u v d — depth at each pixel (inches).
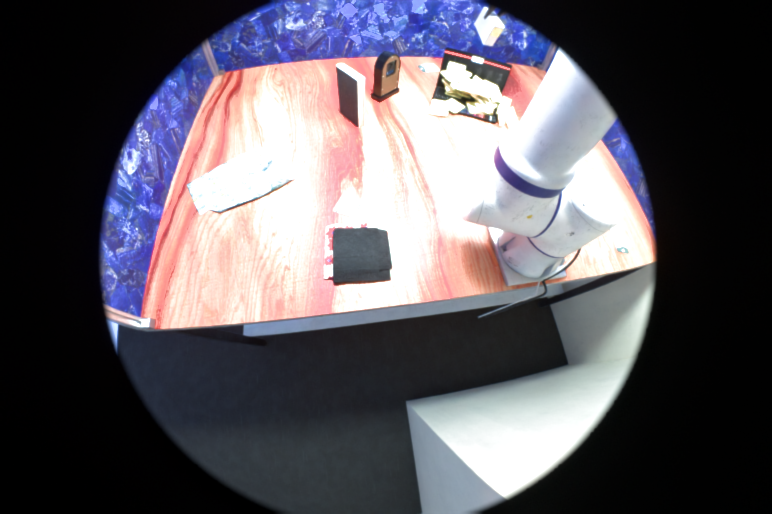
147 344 53.69
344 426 49.81
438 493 28.75
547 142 13.62
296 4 33.99
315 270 26.83
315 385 52.97
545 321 60.76
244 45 39.03
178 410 48.25
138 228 24.61
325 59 44.90
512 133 16.63
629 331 38.90
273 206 30.00
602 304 46.03
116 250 20.92
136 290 23.51
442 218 30.28
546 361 56.59
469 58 37.03
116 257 20.86
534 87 44.89
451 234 29.40
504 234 27.31
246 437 47.54
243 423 48.70
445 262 27.86
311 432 48.96
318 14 36.65
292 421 49.64
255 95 39.41
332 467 46.26
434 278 27.02
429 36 42.77
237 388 51.62
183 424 47.05
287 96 39.32
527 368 55.87
